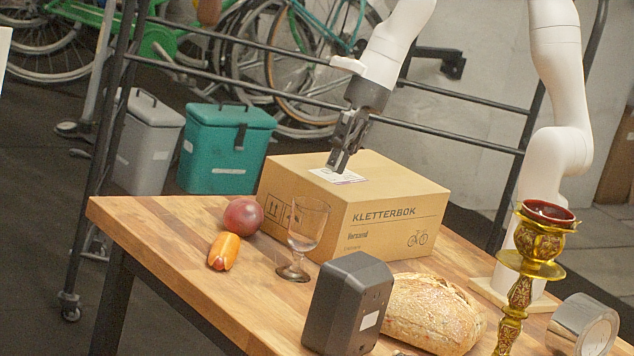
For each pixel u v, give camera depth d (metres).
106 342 2.855
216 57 6.653
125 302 2.840
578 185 6.479
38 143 5.581
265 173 2.834
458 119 6.136
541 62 2.733
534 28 2.735
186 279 2.552
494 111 5.981
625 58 6.298
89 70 6.231
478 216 6.076
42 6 6.064
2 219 4.813
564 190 6.436
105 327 2.840
